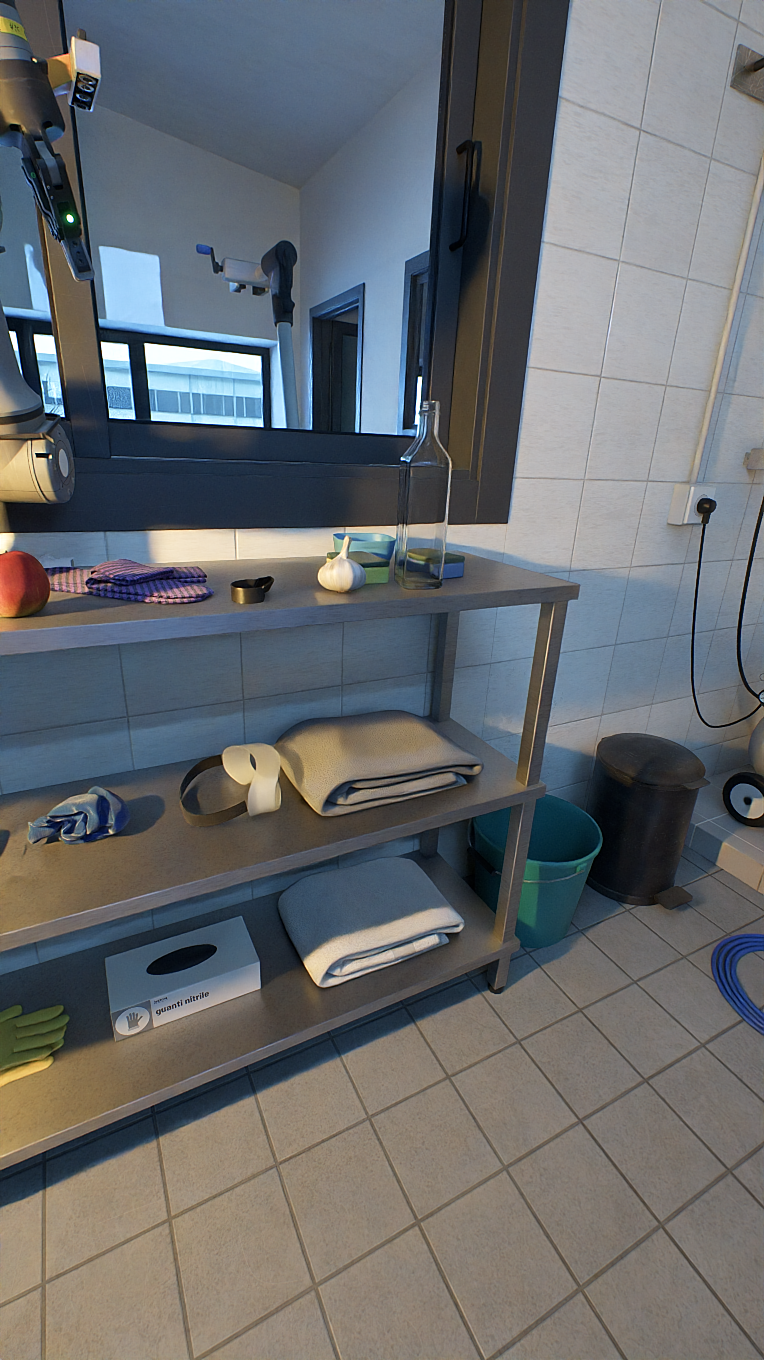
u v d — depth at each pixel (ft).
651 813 4.566
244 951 3.431
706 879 5.225
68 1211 2.796
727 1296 2.607
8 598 1.963
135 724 3.339
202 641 3.351
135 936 3.774
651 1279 2.650
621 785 4.629
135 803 3.094
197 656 3.368
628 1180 3.012
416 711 4.244
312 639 3.665
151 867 2.635
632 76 3.368
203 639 3.350
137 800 3.120
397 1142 3.133
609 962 4.316
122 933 3.764
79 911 2.372
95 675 3.149
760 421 4.858
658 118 3.529
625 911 4.812
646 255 3.817
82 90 2.042
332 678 3.828
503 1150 3.118
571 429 4.017
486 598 2.761
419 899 3.919
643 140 3.534
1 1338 2.394
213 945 3.452
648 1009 3.959
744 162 3.916
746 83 3.698
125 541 2.992
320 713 3.878
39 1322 2.442
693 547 5.016
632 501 4.508
